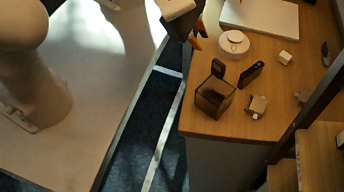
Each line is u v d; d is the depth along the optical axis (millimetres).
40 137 508
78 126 570
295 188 709
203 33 645
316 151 528
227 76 795
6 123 486
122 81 704
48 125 529
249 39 924
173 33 524
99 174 537
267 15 1012
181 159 1362
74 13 785
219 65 731
